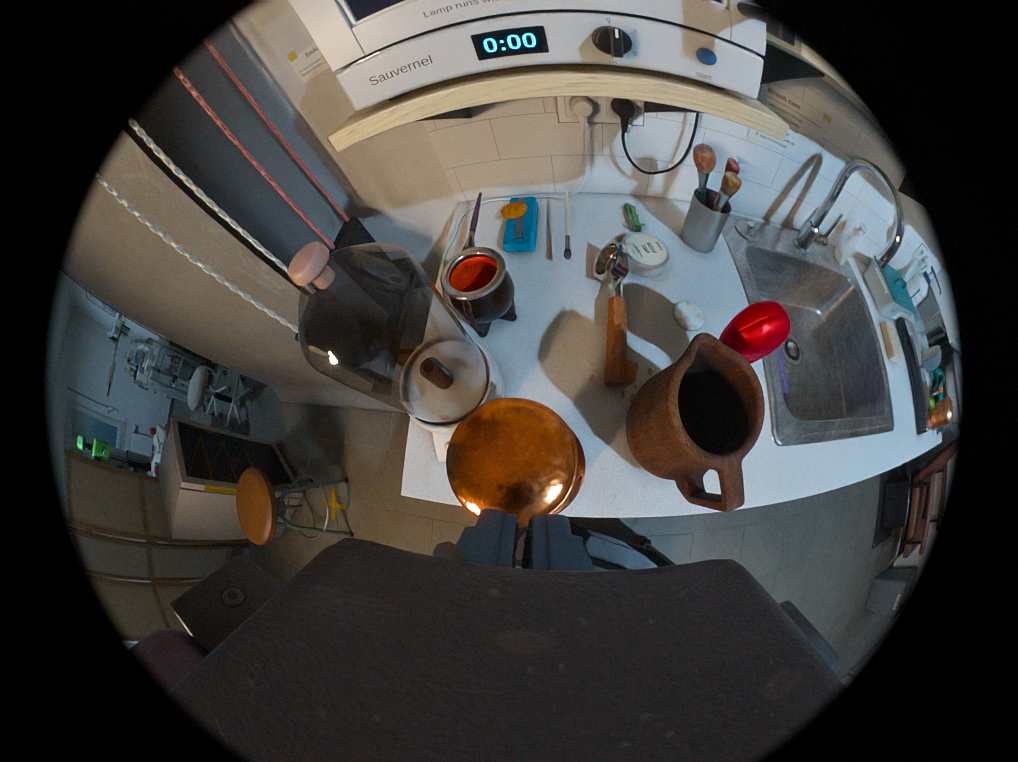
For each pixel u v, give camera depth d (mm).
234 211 491
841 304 385
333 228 653
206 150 251
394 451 1410
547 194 541
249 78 143
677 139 335
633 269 436
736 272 406
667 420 215
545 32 95
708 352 226
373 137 398
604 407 394
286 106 259
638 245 427
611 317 398
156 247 250
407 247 753
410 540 1258
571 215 509
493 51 116
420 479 416
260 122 267
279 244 680
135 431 1587
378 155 445
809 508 839
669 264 437
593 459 377
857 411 339
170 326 651
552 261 482
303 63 176
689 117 279
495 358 449
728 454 192
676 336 400
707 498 224
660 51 86
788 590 723
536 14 78
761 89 138
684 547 1001
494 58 124
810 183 254
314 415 1589
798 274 416
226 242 324
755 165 306
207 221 258
